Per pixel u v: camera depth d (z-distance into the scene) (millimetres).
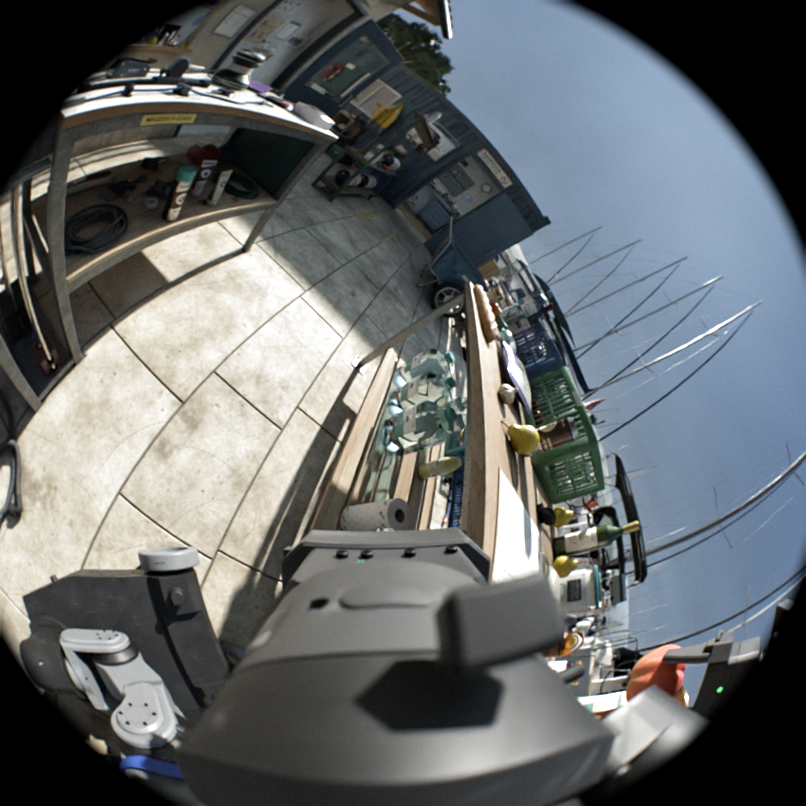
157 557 410
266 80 946
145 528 517
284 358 1213
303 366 1290
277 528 888
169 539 568
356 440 1044
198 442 775
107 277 543
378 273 2398
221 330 980
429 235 5724
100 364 517
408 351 2213
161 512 583
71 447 375
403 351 2145
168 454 671
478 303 949
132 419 593
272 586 765
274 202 951
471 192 5170
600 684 1463
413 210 5934
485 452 438
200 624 406
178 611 372
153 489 589
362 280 2095
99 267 319
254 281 1205
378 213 3378
